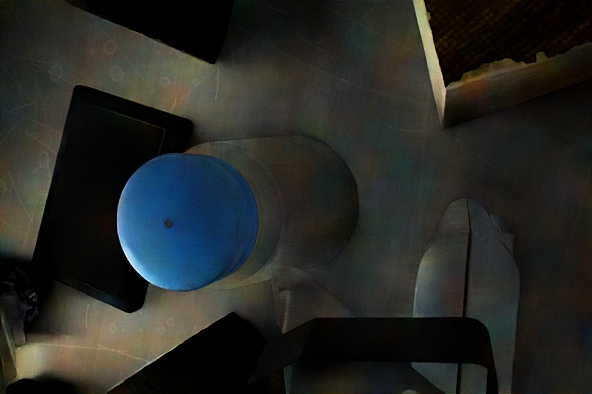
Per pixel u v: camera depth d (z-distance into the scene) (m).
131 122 0.256
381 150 0.235
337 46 0.239
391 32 0.232
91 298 0.285
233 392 0.204
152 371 0.186
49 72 0.287
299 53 0.244
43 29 0.287
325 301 0.091
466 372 0.098
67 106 0.284
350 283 0.242
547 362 0.218
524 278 0.220
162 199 0.145
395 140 0.233
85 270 0.267
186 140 0.259
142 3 0.190
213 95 0.258
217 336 0.228
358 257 0.240
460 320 0.070
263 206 0.162
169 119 0.253
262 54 0.250
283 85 0.247
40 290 0.295
